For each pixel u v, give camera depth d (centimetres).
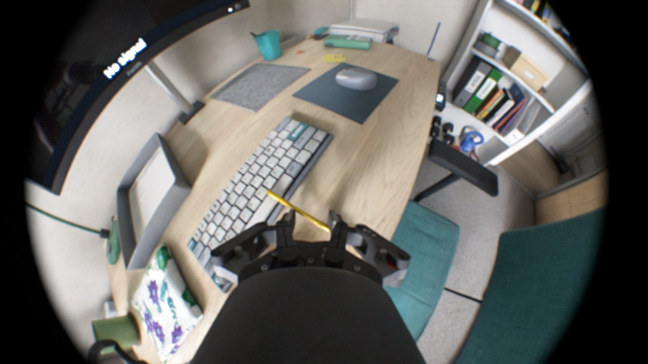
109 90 7.2
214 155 25.0
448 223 35.8
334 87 28.9
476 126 76.9
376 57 35.9
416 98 25.8
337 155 21.5
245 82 35.9
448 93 70.7
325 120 24.9
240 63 43.3
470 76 46.7
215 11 13.1
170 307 12.6
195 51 27.8
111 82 6.9
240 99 31.7
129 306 12.3
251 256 9.5
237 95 33.0
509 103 37.3
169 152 25.6
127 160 25.2
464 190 83.5
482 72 39.1
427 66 32.9
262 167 20.6
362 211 17.7
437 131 89.1
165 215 18.4
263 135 25.2
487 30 27.1
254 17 34.0
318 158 20.9
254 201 17.7
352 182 19.5
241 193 18.7
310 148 20.1
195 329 12.2
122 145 22.3
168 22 8.8
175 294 13.1
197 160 25.3
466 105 59.4
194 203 21.1
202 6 10.8
